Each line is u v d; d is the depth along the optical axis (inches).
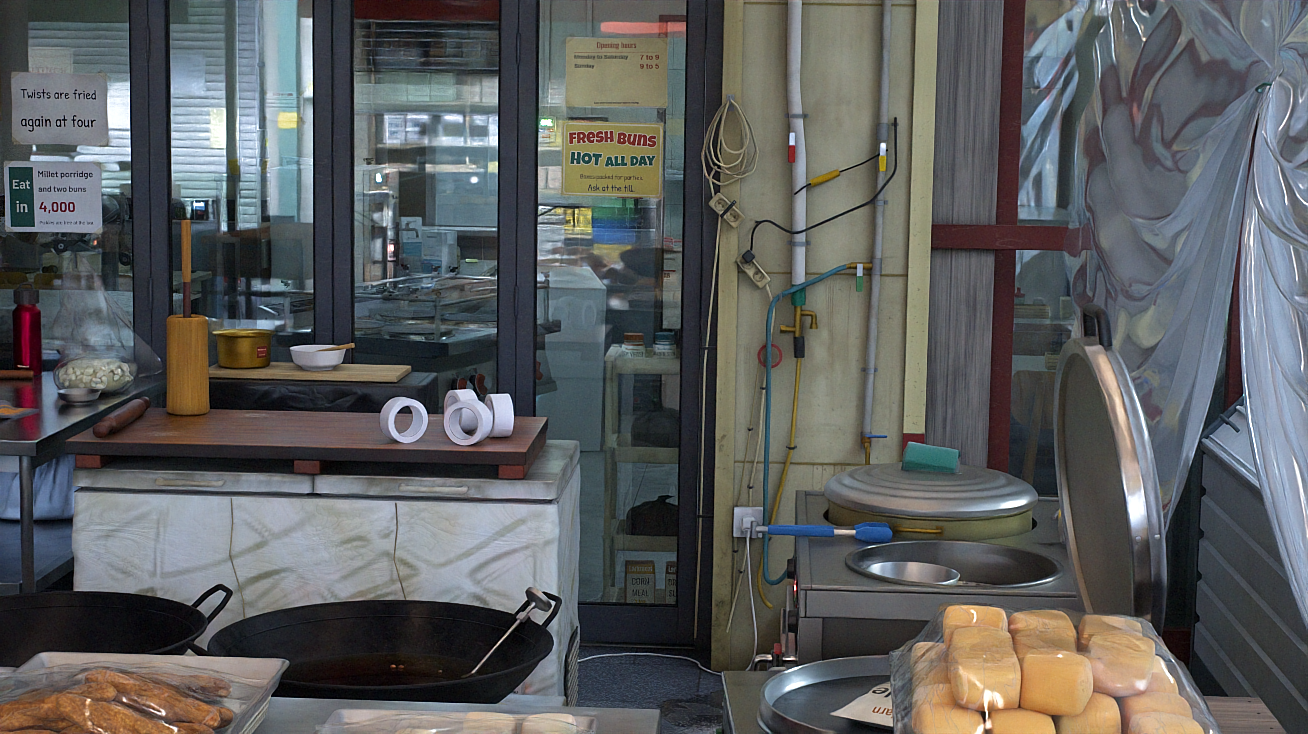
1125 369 139.70
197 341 222.20
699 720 231.78
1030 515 187.59
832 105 242.66
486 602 206.55
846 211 242.03
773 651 167.37
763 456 248.08
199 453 206.11
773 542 249.27
